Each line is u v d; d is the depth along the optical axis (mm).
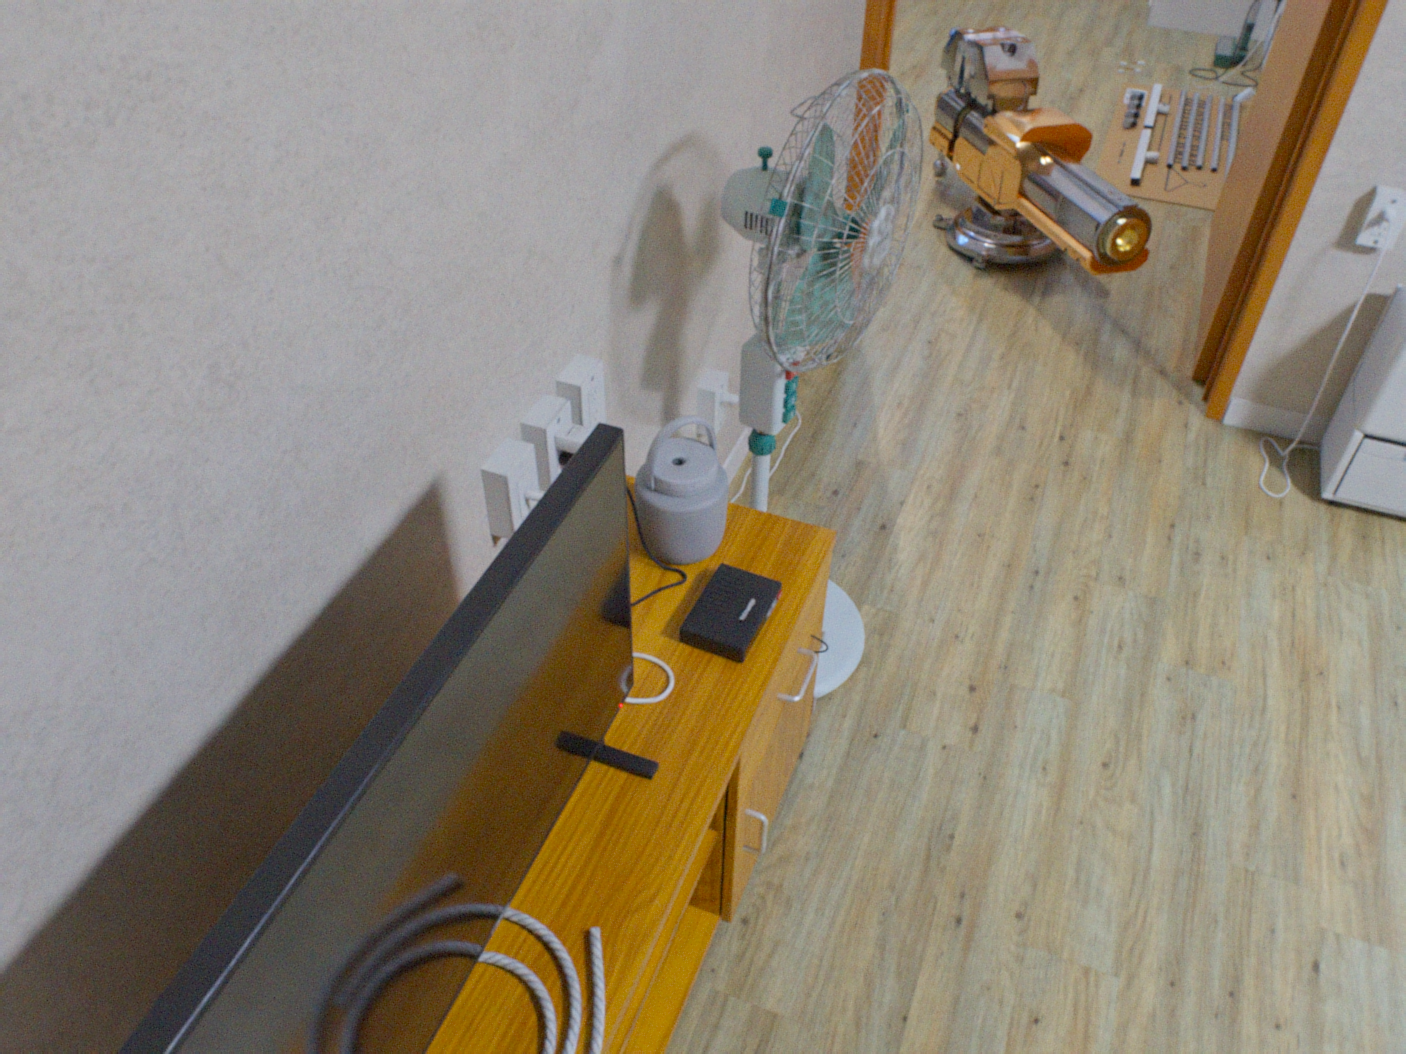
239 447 1045
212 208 937
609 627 1345
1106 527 2650
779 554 1757
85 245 829
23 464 827
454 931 1133
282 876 822
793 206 1680
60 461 858
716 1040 1758
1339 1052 1761
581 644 1268
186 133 891
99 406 880
